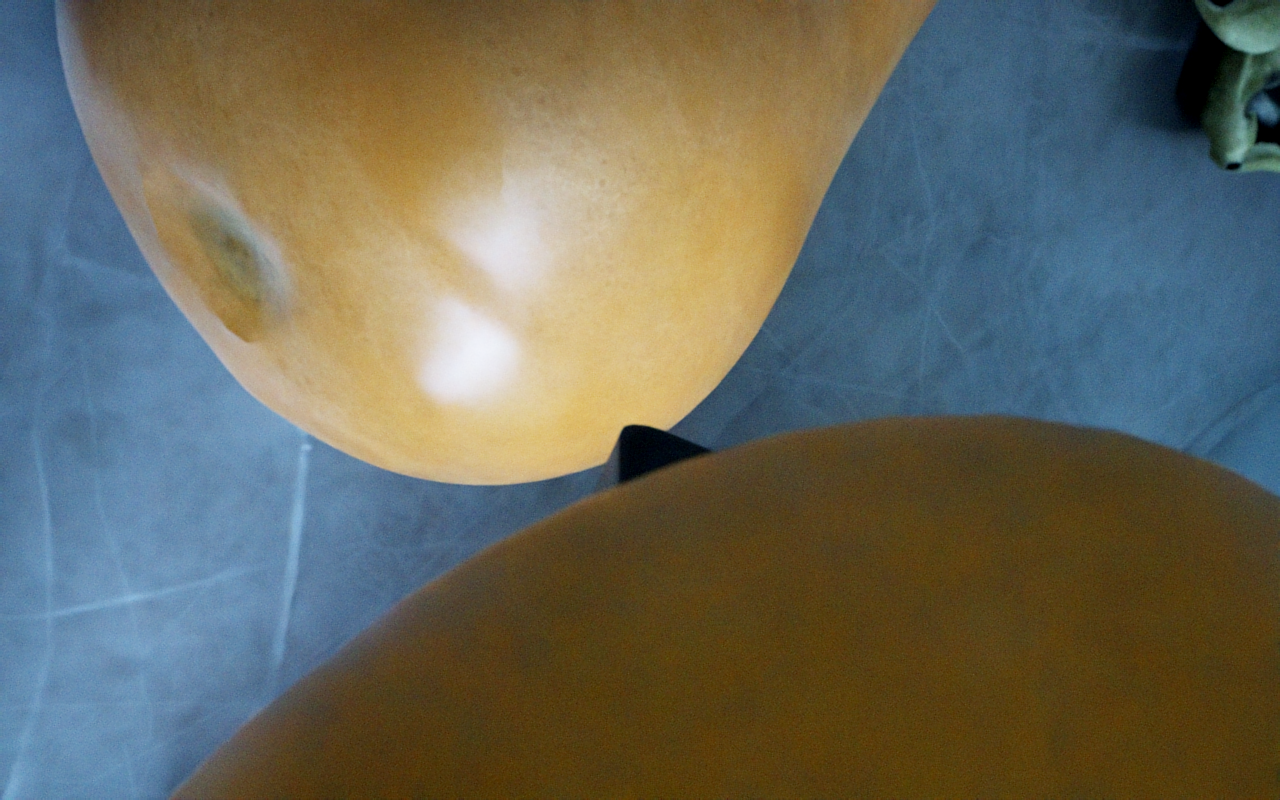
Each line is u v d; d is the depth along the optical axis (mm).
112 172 194
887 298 295
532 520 278
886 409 306
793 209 200
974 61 283
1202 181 321
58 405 233
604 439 201
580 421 196
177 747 264
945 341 306
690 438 287
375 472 260
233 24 173
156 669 257
